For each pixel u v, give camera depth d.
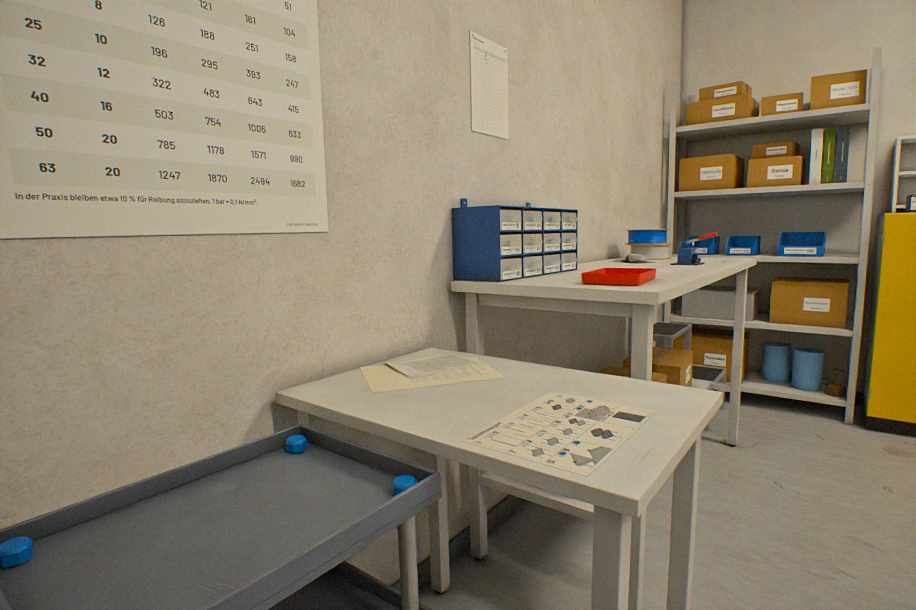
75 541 0.662
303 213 1.110
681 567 1.019
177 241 0.907
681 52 3.290
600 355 2.517
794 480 2.075
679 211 3.435
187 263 0.924
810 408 2.897
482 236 1.460
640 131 2.761
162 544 0.656
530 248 1.566
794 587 1.450
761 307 3.205
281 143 1.055
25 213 0.729
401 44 1.310
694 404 0.930
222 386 0.993
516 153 1.782
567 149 2.087
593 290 1.237
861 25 2.721
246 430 1.040
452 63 1.476
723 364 3.048
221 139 0.954
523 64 1.779
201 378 0.959
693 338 3.127
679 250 1.966
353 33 1.185
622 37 2.479
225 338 0.992
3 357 0.722
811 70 2.888
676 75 3.231
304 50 1.081
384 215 1.305
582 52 2.140
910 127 2.654
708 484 2.070
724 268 1.766
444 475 1.432
